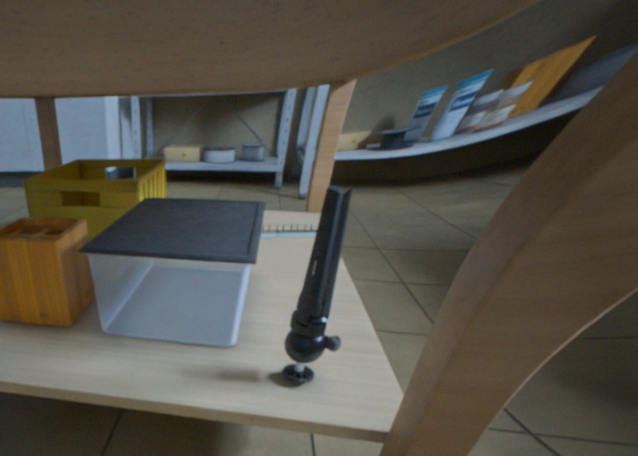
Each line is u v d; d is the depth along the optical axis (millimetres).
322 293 432
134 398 493
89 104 2160
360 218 1777
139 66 266
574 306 285
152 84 270
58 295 618
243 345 589
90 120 2202
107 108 2186
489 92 2298
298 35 243
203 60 257
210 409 474
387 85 2307
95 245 559
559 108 1958
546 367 806
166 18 252
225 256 504
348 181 2507
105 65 270
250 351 575
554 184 268
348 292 732
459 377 322
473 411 336
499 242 288
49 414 726
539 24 2219
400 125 2373
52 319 645
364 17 238
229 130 2559
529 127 2351
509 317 292
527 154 2396
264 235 1010
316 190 1188
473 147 2389
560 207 260
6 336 628
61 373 541
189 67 260
